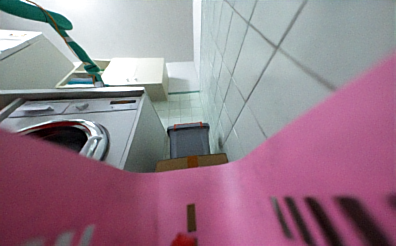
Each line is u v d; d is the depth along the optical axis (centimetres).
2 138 11.0
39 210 12.5
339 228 11.8
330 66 16.5
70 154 15.6
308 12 19.0
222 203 27.9
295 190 15.6
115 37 190.5
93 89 76.0
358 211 16.0
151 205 27.3
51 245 13.2
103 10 168.6
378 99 9.6
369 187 10.0
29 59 117.9
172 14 174.1
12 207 11.0
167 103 154.7
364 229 15.9
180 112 144.1
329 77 16.7
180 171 32.9
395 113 9.0
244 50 35.7
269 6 26.1
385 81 9.4
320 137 12.8
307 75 19.0
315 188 13.4
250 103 33.8
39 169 12.7
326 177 12.4
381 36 13.1
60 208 14.1
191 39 198.6
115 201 22.5
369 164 9.9
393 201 13.6
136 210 25.4
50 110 70.6
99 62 170.3
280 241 18.6
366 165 10.1
